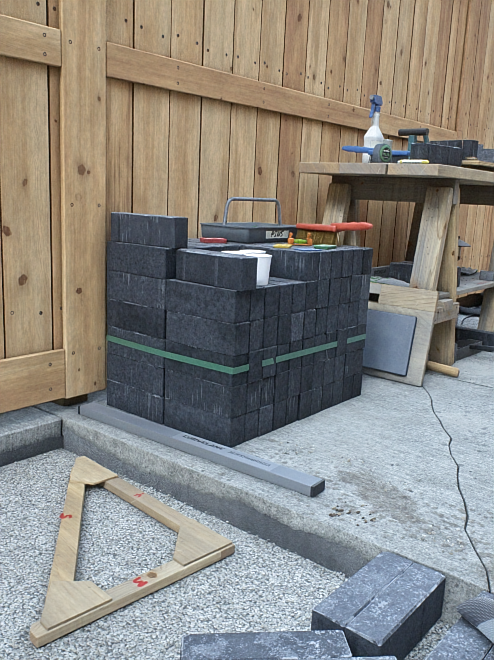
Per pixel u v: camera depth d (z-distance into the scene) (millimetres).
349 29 2665
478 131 3884
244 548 1350
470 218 4009
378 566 1154
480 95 3817
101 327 1901
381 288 2381
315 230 2061
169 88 1954
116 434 1710
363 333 2095
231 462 1528
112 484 1560
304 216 2635
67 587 1144
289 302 1747
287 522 1358
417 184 2382
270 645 939
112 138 1844
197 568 1254
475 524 1324
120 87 1837
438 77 3361
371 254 2049
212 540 1320
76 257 1794
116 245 1816
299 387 1852
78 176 1756
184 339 1696
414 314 2297
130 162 1908
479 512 1376
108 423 1776
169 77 1947
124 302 1827
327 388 1976
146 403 1823
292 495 1410
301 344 1823
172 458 1575
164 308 1731
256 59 2258
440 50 3328
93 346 1890
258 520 1397
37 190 1688
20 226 1666
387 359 2328
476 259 4198
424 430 1847
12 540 1339
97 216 1826
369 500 1404
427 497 1431
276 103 2354
